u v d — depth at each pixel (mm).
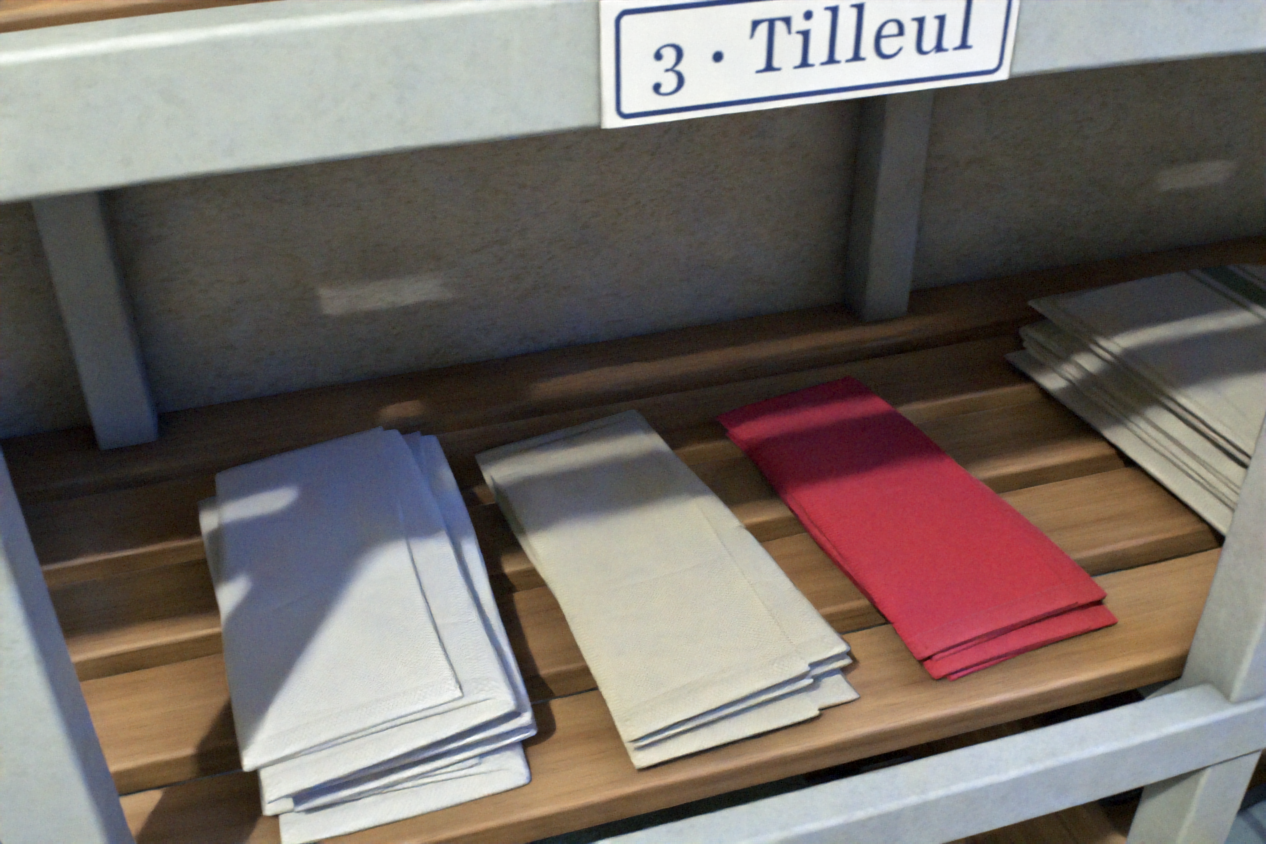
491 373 770
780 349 788
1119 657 559
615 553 579
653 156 752
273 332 741
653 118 310
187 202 686
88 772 381
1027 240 866
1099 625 568
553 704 541
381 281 744
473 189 729
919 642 544
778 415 689
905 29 317
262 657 512
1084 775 520
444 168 718
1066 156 838
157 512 659
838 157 789
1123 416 688
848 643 569
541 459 648
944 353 781
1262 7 346
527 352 798
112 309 666
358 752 474
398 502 591
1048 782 515
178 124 280
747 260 809
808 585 602
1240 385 651
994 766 508
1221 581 527
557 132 307
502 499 633
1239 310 719
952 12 318
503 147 721
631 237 776
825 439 667
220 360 741
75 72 268
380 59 285
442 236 739
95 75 269
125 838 419
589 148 738
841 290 843
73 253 645
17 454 705
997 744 518
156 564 641
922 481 630
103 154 278
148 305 710
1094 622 569
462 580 544
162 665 585
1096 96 820
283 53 278
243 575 559
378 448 630
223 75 277
